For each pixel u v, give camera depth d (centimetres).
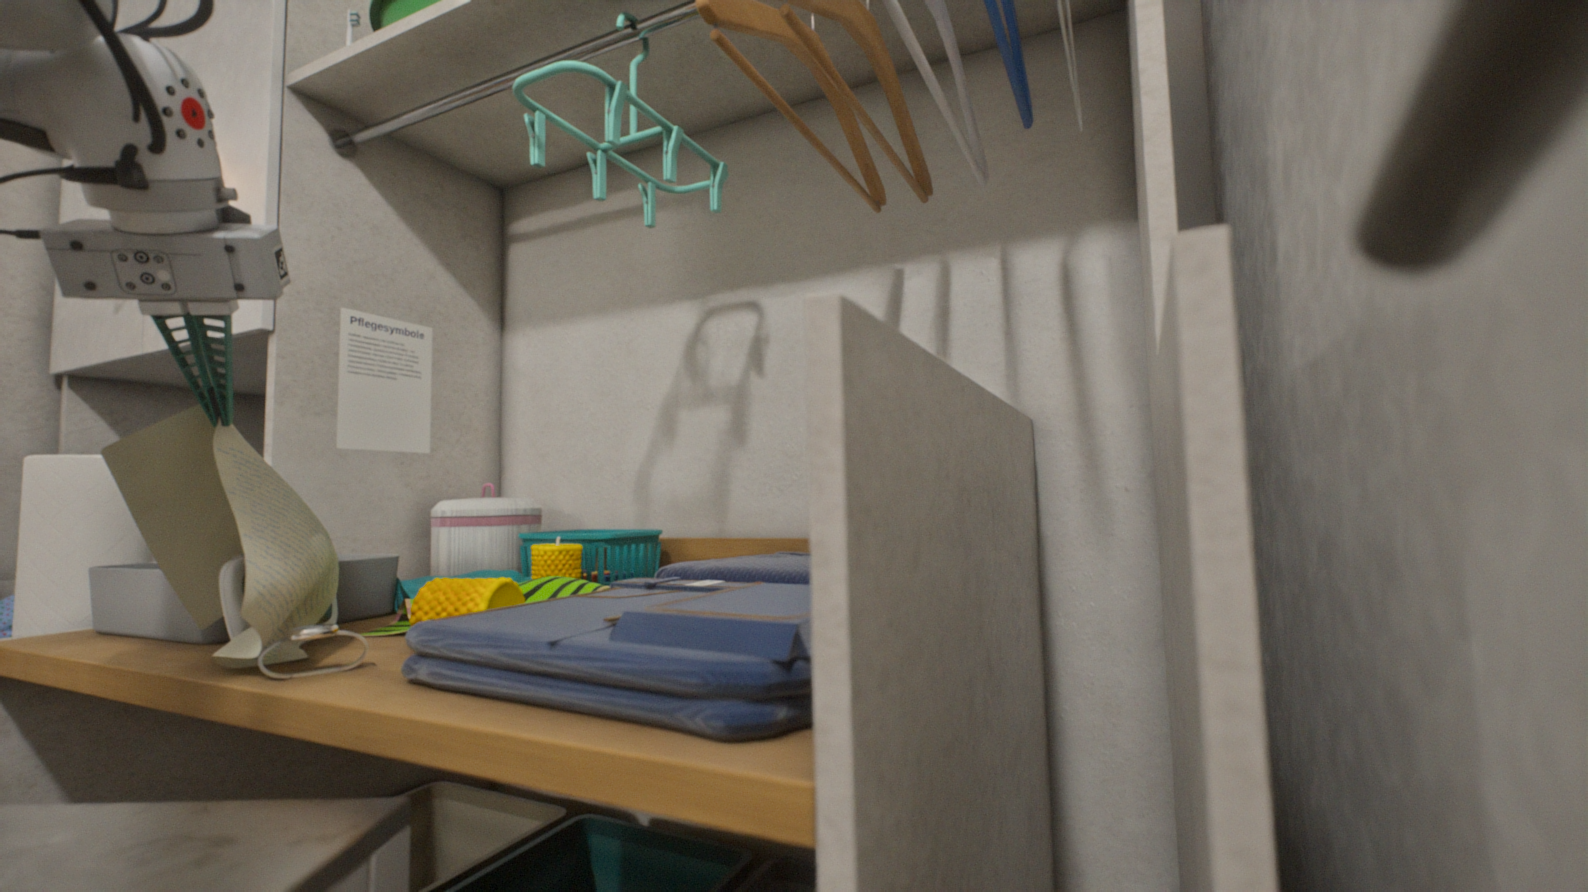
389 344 111.2
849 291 101.3
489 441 127.4
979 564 55.9
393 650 62.4
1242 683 24.1
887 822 33.9
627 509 116.2
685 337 113.3
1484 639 21.6
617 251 120.5
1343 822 39.5
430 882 109.7
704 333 111.7
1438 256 10.4
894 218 99.0
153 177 47.0
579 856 97.5
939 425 47.0
